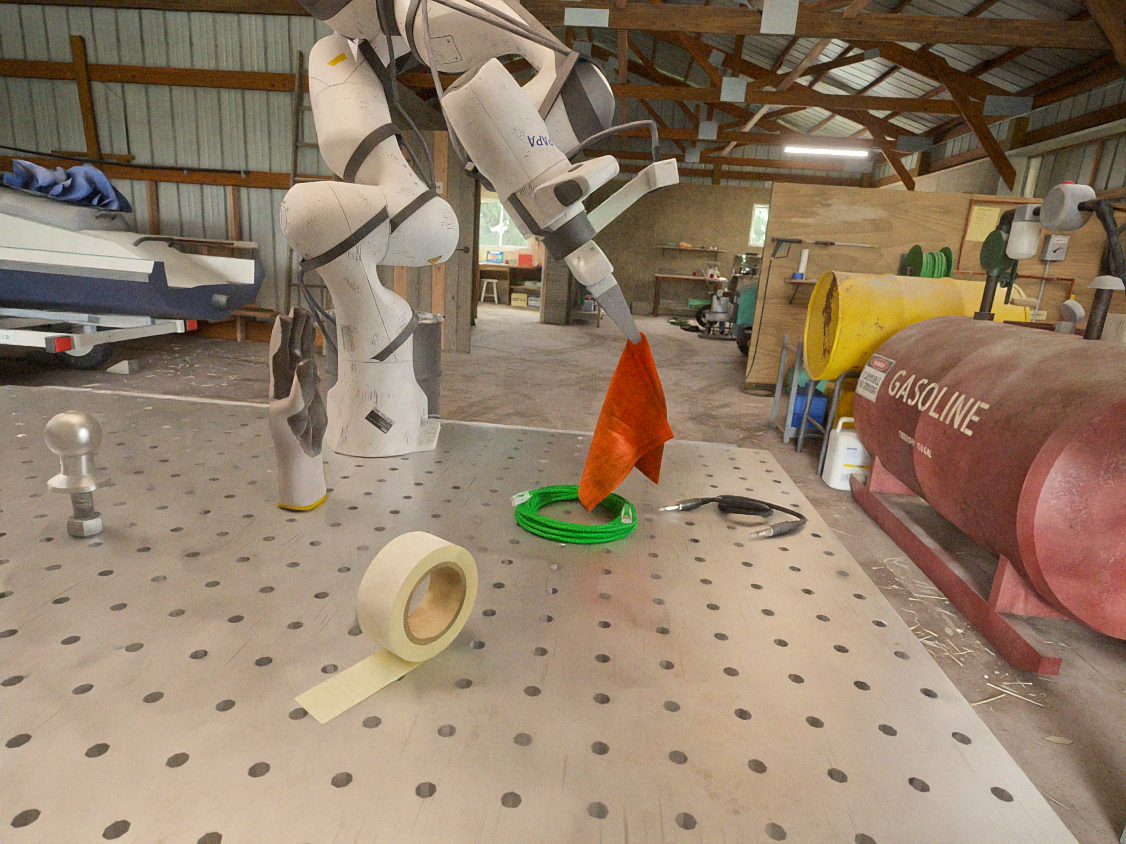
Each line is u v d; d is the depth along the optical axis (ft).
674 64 37.397
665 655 1.753
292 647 1.676
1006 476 5.798
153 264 10.601
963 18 16.693
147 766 1.276
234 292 12.870
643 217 41.023
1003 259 8.264
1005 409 6.136
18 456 2.876
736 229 40.676
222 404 3.973
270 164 19.572
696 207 40.578
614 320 2.491
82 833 1.127
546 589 2.059
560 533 2.400
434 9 2.663
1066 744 4.963
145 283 10.603
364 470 3.003
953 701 1.645
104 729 1.362
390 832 1.170
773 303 18.114
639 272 41.883
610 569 2.215
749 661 1.752
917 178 31.543
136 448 3.085
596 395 16.265
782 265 17.842
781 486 3.185
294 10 18.153
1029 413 5.811
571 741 1.419
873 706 1.604
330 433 3.293
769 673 1.706
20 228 11.602
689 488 3.066
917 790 1.389
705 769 1.367
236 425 3.562
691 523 2.670
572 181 2.163
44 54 19.355
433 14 2.665
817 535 2.638
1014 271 8.435
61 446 2.068
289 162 19.460
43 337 11.289
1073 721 5.233
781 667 1.736
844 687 1.670
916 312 10.216
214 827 1.156
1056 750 4.891
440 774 1.306
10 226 11.612
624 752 1.398
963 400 6.825
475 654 1.700
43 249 11.625
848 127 35.545
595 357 22.407
